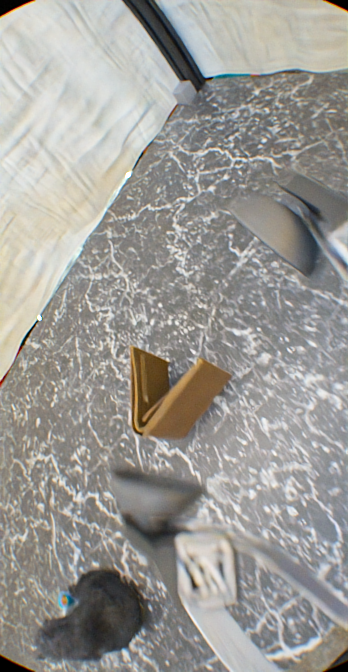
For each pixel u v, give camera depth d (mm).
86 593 343
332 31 427
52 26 479
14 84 500
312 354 378
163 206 620
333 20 404
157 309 539
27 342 728
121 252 644
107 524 453
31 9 434
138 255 612
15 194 591
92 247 708
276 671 65
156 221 617
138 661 355
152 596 380
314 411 356
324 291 394
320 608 284
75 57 538
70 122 595
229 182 545
